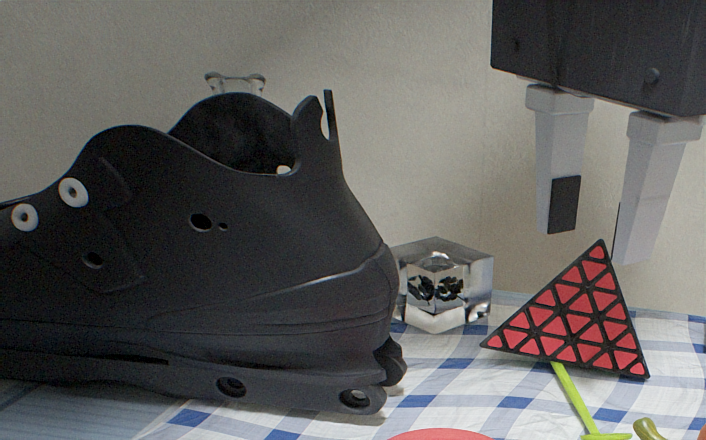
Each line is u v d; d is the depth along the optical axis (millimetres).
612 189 602
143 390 424
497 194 619
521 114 575
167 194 309
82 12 575
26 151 658
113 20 576
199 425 399
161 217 316
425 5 537
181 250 326
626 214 352
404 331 509
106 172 306
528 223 631
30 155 660
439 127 591
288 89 589
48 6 576
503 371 475
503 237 643
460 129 589
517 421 428
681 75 288
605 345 467
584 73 319
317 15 552
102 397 415
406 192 630
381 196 635
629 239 357
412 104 583
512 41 336
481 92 569
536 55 333
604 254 452
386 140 604
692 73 286
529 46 333
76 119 632
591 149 584
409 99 581
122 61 595
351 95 585
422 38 551
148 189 308
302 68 578
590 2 302
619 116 565
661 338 534
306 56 571
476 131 589
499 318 537
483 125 585
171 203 311
